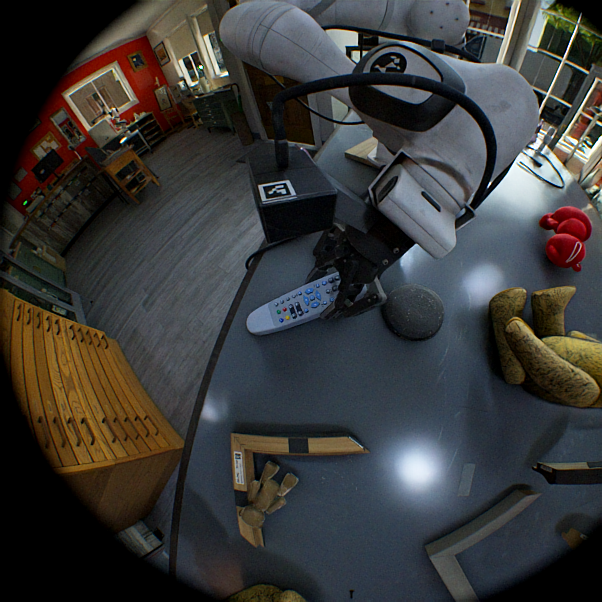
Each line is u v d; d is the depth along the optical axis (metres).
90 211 1.850
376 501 0.171
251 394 0.240
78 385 0.457
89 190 1.704
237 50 0.165
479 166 0.133
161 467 0.580
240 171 2.012
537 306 0.236
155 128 3.136
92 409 0.440
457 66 0.104
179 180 2.088
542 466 0.150
